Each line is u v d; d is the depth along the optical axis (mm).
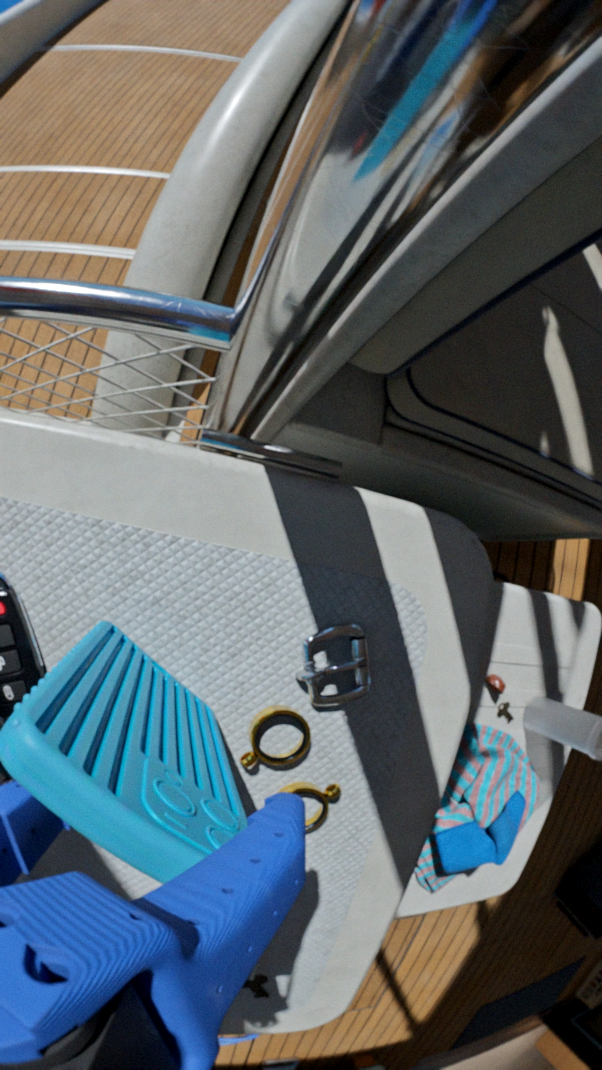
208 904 51
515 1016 1134
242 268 839
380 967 927
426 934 961
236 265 835
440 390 426
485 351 437
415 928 952
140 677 170
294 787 218
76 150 1361
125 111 1409
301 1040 857
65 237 1170
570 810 1091
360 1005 913
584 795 1106
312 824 219
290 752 221
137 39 1372
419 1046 991
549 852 1077
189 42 1466
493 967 1054
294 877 68
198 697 209
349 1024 902
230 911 50
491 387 440
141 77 1411
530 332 453
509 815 499
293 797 93
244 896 55
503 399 444
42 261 938
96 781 73
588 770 1104
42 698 84
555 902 1114
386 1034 943
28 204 1115
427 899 544
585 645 612
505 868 584
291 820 81
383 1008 934
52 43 1209
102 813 70
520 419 452
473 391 435
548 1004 1205
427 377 422
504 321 444
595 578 1083
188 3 1434
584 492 546
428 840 521
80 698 102
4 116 1211
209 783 119
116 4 1285
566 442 471
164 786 93
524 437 456
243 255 839
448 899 555
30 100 1242
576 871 1036
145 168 1463
